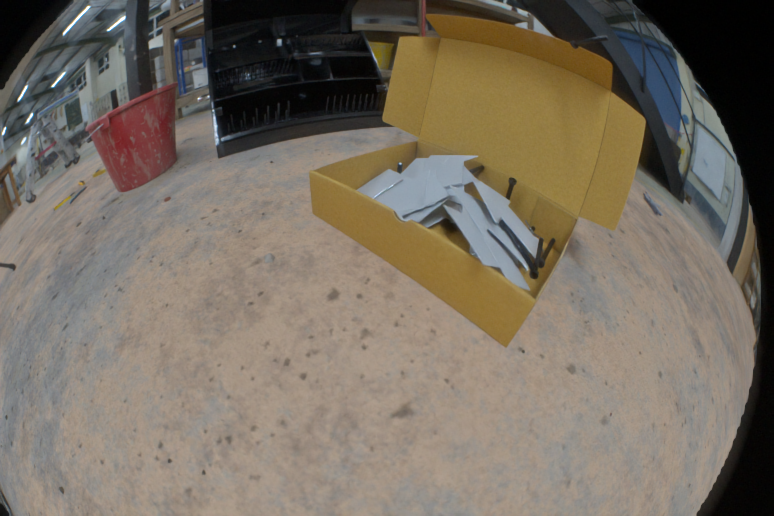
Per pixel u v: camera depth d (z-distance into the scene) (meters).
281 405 0.241
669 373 0.211
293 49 0.635
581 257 0.382
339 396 0.248
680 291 0.331
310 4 0.576
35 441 0.142
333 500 0.185
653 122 0.917
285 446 0.216
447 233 0.401
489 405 0.235
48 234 0.528
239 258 0.371
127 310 0.310
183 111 1.667
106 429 0.197
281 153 0.630
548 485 0.171
